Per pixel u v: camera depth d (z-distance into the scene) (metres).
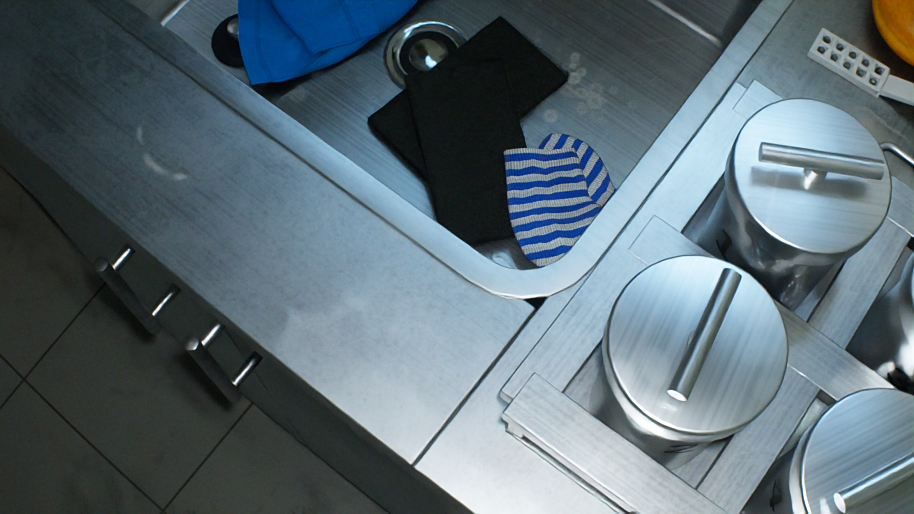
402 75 0.942
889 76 0.688
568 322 0.551
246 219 0.653
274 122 0.674
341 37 0.938
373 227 0.651
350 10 0.945
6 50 0.700
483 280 0.636
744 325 0.486
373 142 0.919
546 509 0.589
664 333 0.485
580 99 0.936
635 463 0.524
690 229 0.648
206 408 1.470
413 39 0.958
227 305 0.632
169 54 0.694
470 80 0.909
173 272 0.640
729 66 0.693
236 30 0.931
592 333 0.549
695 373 0.461
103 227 0.925
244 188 0.660
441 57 0.947
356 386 0.614
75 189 0.660
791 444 0.598
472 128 0.895
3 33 0.706
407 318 0.630
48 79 0.691
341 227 0.651
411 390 0.614
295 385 0.855
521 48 0.941
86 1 0.715
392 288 0.637
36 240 1.563
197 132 0.675
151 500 1.420
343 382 0.615
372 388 0.614
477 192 0.878
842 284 0.560
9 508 1.408
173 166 0.666
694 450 0.541
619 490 0.519
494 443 0.603
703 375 0.477
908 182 0.666
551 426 0.531
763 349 0.482
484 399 0.612
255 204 0.656
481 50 0.940
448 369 0.619
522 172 0.876
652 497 0.517
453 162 0.885
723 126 0.595
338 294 0.635
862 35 0.708
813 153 0.500
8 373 1.483
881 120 0.683
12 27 0.708
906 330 0.501
